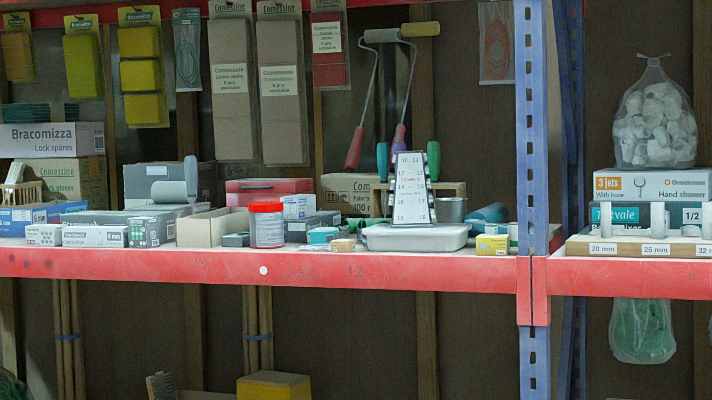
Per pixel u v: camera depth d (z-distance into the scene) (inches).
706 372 103.49
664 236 76.02
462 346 113.25
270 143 104.83
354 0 102.51
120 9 109.88
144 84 108.87
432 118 111.78
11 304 132.37
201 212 100.74
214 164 108.07
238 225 92.73
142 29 107.84
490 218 91.87
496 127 109.88
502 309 111.34
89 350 130.21
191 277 86.43
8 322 132.77
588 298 108.06
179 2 109.24
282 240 86.67
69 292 122.23
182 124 121.59
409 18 111.06
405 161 83.14
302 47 103.32
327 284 82.21
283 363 120.96
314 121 117.16
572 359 99.46
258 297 113.43
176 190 99.80
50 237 91.70
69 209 105.32
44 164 110.17
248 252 84.43
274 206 85.72
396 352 115.97
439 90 111.68
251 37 105.10
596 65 105.76
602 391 108.38
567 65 90.55
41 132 109.94
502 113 109.53
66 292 121.79
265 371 109.24
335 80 101.80
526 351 77.26
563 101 92.82
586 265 75.03
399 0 100.92
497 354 111.96
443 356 114.10
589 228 88.40
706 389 103.63
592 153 106.65
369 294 116.50
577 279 75.34
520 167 76.24
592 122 106.38
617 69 105.07
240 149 106.11
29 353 133.45
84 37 110.42
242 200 99.33
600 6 105.12
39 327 132.56
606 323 107.64
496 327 111.74
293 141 103.93
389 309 115.82
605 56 105.37
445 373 114.19
